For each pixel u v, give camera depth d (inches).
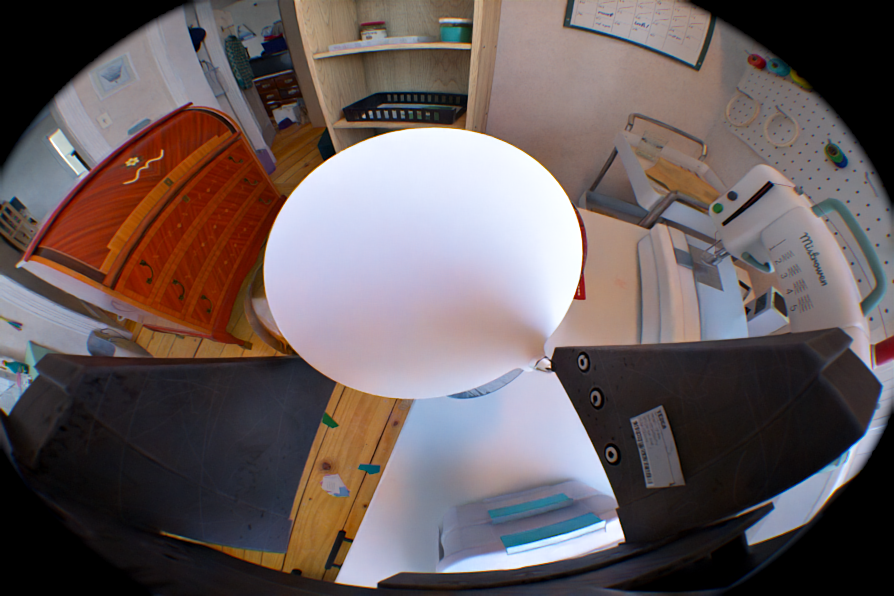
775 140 7.08
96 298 17.52
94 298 17.65
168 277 23.95
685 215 14.91
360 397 39.09
